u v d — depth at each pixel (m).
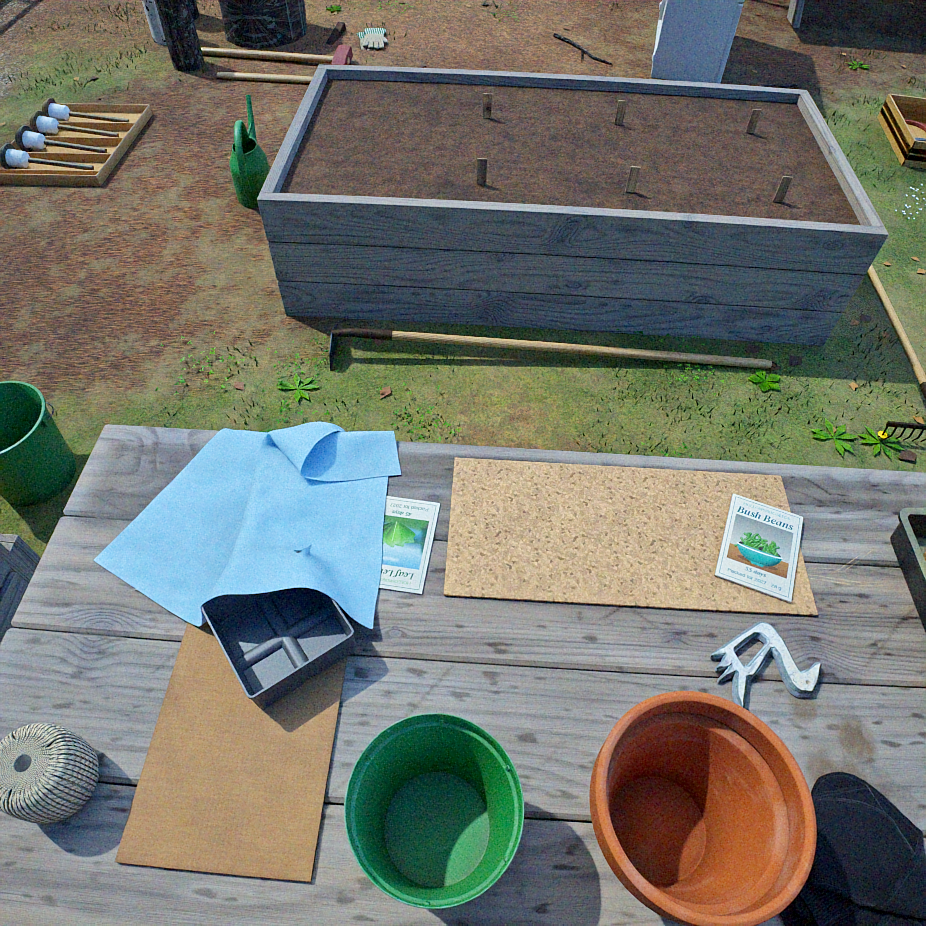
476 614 0.687
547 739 0.614
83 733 0.608
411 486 0.781
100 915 0.524
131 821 0.561
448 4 3.899
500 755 0.505
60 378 2.042
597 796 0.457
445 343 2.060
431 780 0.588
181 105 3.106
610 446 1.912
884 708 0.632
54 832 0.559
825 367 2.118
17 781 0.517
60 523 0.743
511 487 0.777
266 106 3.101
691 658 0.662
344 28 3.630
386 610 0.688
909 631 0.680
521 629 0.678
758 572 0.710
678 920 0.422
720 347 2.163
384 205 1.869
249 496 0.757
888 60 3.580
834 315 2.072
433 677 0.647
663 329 2.169
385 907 0.533
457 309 2.158
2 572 1.306
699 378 2.078
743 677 0.638
